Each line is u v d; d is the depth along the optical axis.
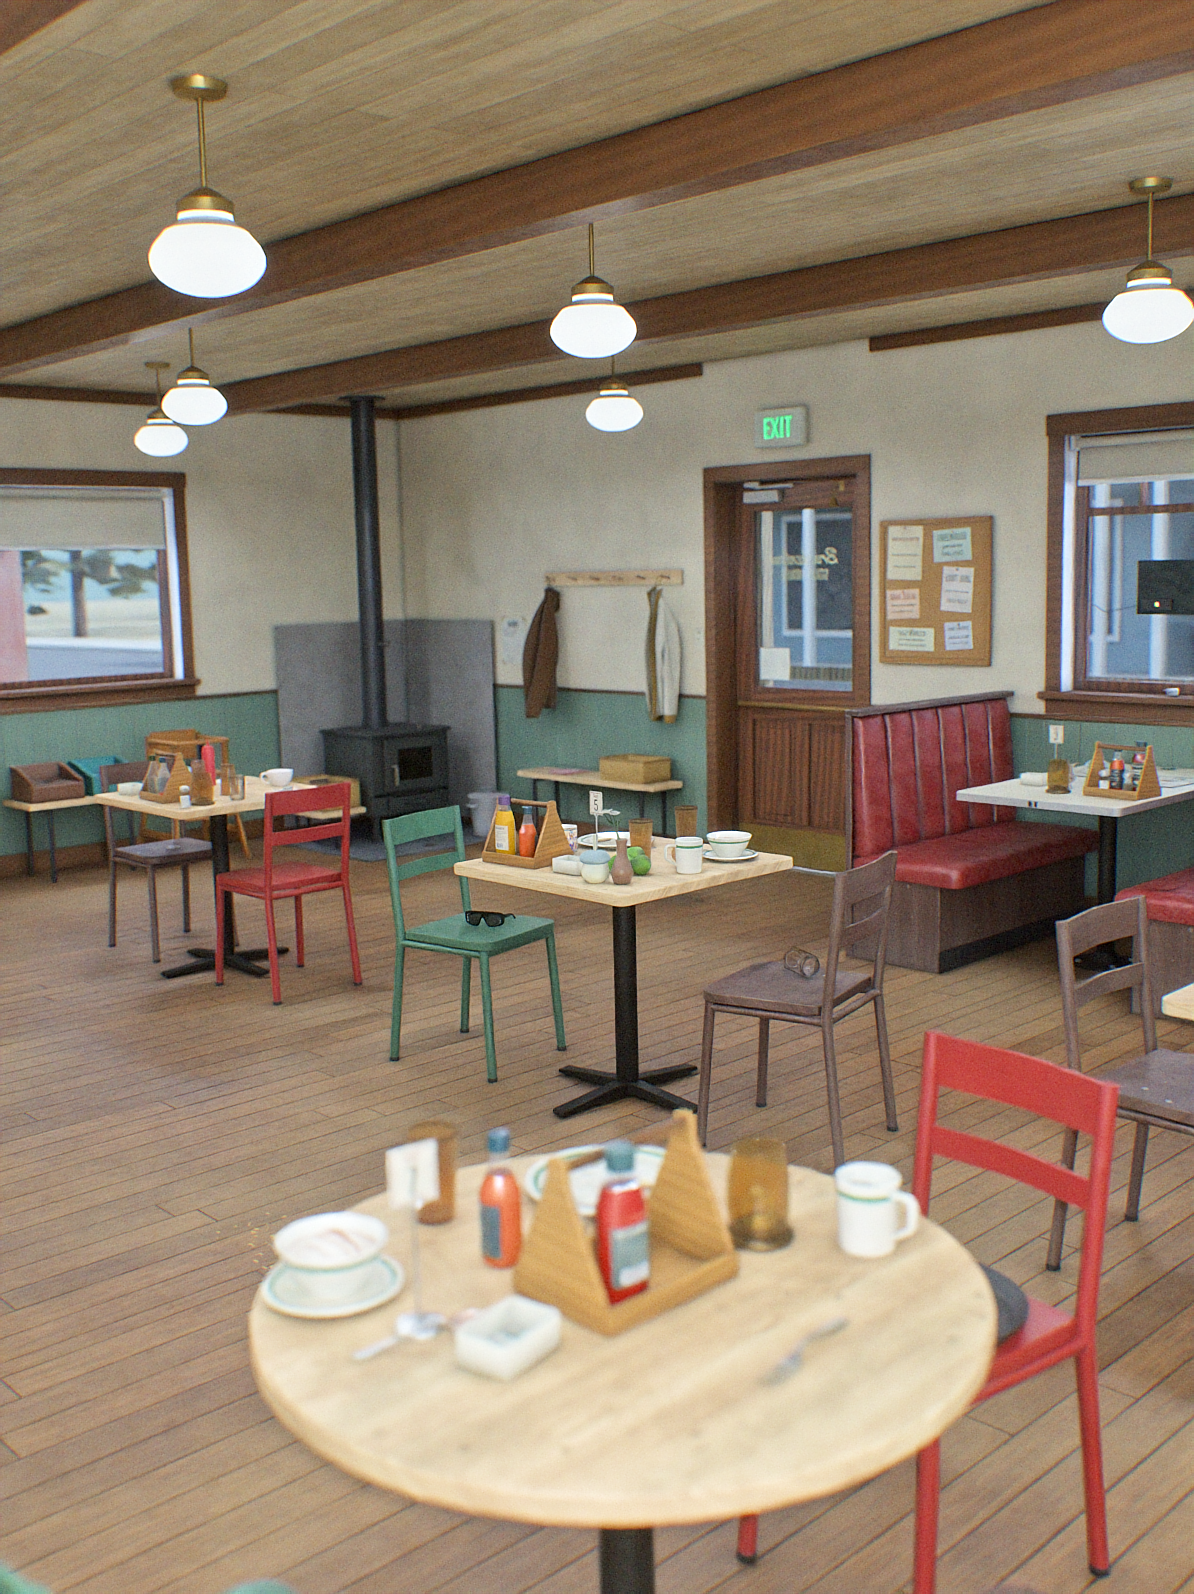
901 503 7.559
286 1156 4.433
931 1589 2.240
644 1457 1.561
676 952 6.704
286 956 6.790
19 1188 4.232
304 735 10.037
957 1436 2.920
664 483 8.683
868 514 7.690
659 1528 2.661
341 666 10.191
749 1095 4.861
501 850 4.803
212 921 7.522
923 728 6.689
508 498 9.652
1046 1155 4.304
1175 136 4.054
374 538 9.732
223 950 6.312
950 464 7.334
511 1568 2.561
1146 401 6.599
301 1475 2.843
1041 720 7.133
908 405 7.467
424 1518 2.704
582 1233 1.823
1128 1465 2.808
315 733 10.094
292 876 6.197
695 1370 1.730
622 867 4.425
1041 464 6.991
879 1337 1.794
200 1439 2.969
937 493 7.404
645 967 6.463
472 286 5.992
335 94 3.556
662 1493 1.500
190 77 3.394
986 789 6.136
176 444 7.855
